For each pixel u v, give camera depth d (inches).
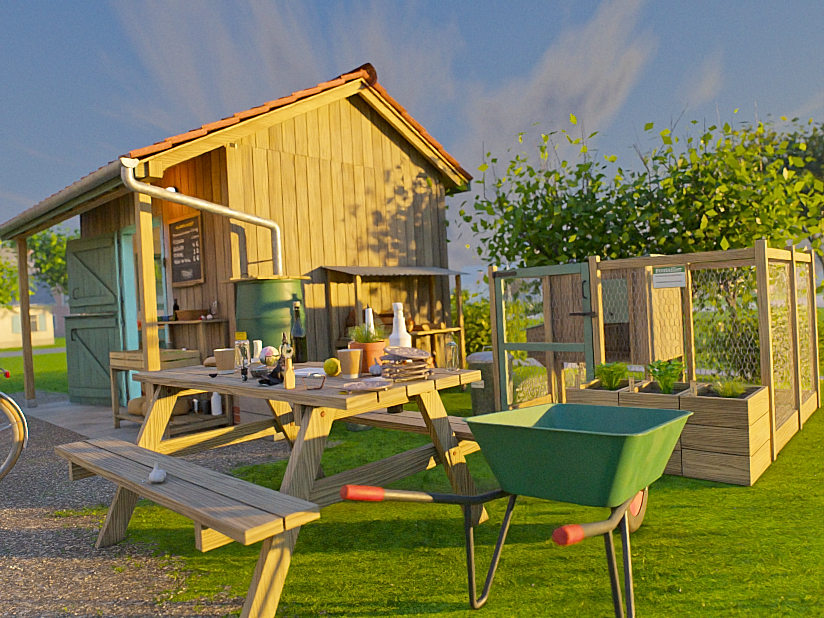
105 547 101.82
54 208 216.53
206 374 107.58
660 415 90.36
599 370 140.59
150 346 175.01
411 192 262.62
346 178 234.32
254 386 87.07
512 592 79.39
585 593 77.88
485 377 190.56
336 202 230.03
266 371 97.65
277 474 141.84
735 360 268.12
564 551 91.26
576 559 88.21
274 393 82.04
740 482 116.00
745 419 115.01
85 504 126.20
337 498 83.11
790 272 156.39
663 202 265.11
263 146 205.99
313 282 220.34
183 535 106.07
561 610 73.99
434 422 96.52
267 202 206.50
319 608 77.85
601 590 78.39
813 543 87.76
